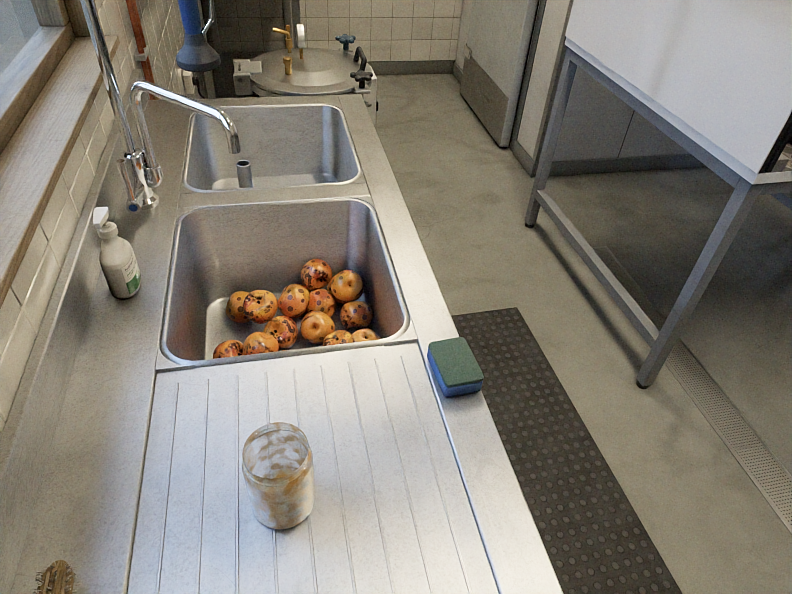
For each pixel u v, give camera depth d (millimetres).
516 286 2468
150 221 1181
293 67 2186
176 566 671
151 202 1211
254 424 827
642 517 1688
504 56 3233
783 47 1338
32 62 1082
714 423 1966
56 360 817
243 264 1342
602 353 2192
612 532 1642
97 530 692
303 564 682
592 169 3258
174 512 720
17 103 967
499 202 2984
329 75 2175
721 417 1988
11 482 658
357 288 1306
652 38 1766
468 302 2370
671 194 3156
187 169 1353
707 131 1593
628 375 2114
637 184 3219
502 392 2010
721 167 1580
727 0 1476
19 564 657
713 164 1606
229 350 1170
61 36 1212
